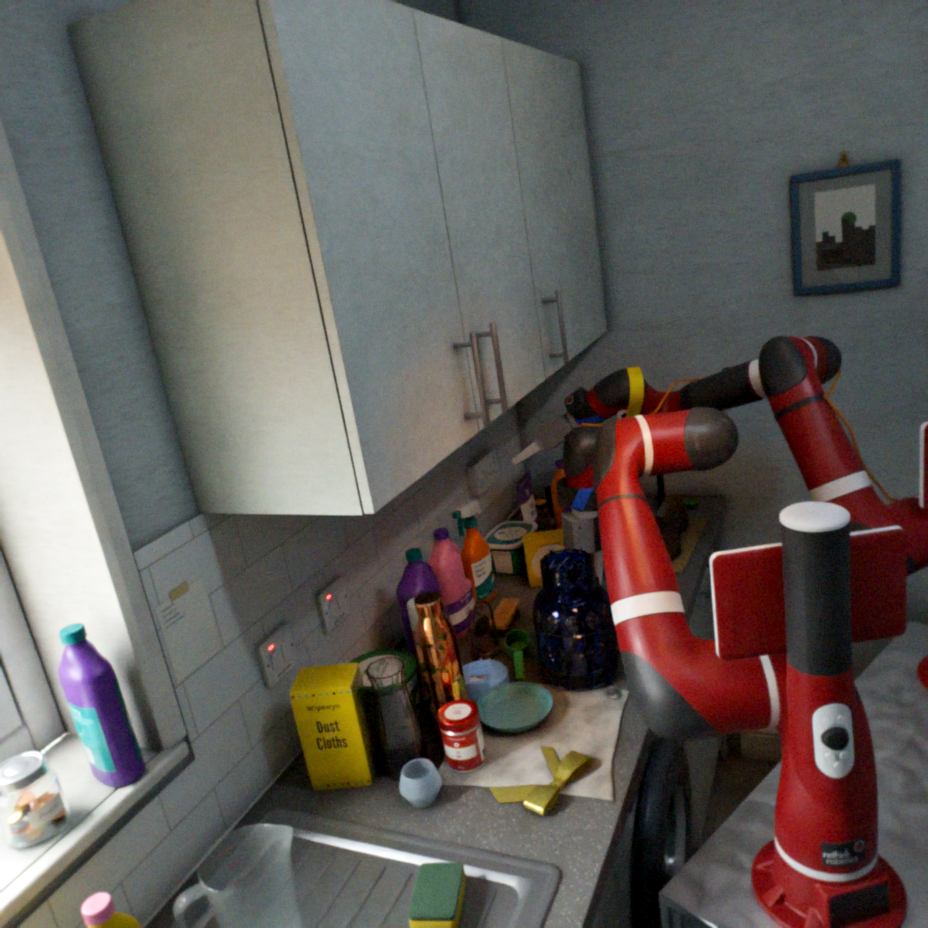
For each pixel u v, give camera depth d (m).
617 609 1.235
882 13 1.863
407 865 1.221
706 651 1.174
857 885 1.124
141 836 1.185
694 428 1.312
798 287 2.107
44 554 1.186
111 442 1.159
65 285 1.095
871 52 1.895
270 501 1.241
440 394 1.367
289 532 1.512
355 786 1.404
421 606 1.421
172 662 1.244
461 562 1.814
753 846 1.306
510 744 1.447
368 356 1.163
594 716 1.486
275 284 1.106
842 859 1.111
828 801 1.102
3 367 1.086
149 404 1.223
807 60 1.951
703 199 2.146
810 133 1.998
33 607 1.241
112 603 1.160
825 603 1.029
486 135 1.565
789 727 1.137
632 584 1.222
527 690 1.576
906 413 2.120
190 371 1.219
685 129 2.108
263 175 1.057
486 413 1.435
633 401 1.913
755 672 1.140
